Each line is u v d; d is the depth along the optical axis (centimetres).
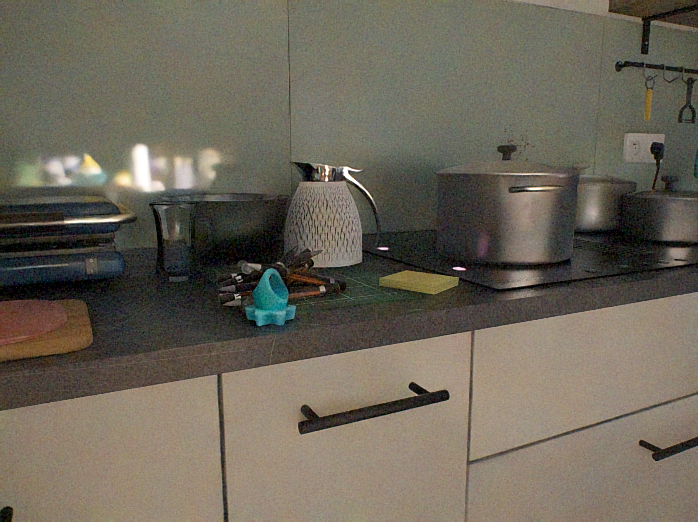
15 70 90.4
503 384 68.8
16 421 44.7
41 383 43.3
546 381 72.2
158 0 98.4
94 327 53.8
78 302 57.8
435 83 126.9
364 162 121.8
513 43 135.2
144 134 100.8
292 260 67.1
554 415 73.9
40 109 92.9
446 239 89.3
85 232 68.1
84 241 69.4
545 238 82.8
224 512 55.9
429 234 120.4
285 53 110.2
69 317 52.2
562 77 144.0
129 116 99.2
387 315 57.9
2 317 50.1
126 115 98.9
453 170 86.6
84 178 97.4
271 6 107.6
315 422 52.5
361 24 116.6
